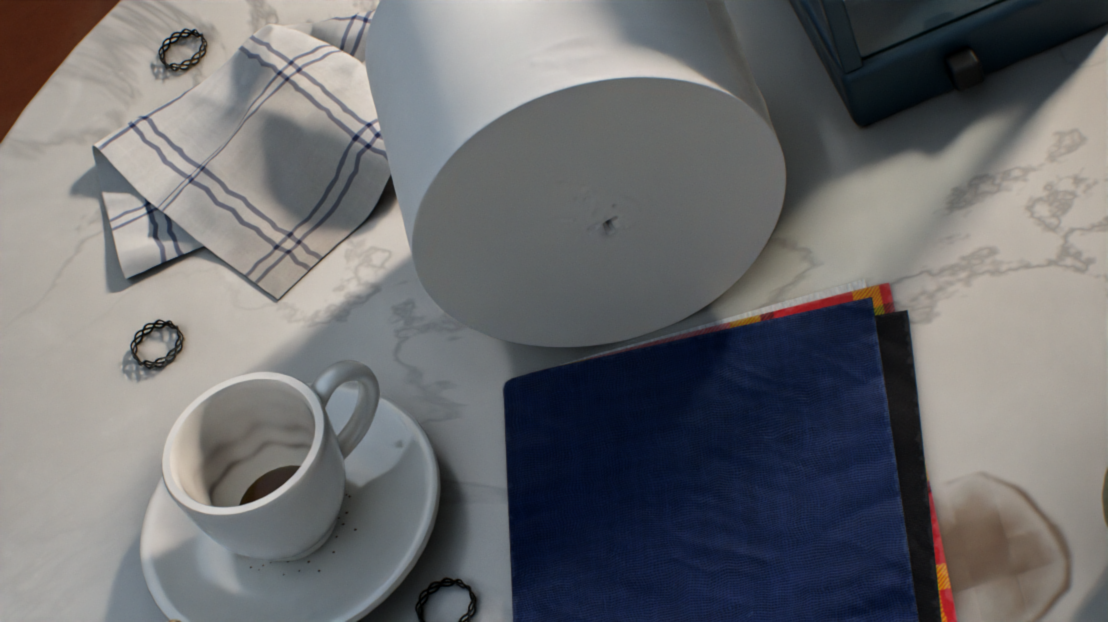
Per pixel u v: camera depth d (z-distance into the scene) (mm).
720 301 1024
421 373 1051
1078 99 1024
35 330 1132
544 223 974
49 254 1156
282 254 1109
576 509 984
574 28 946
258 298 1101
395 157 985
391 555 987
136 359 1099
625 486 983
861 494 947
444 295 992
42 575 1053
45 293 1143
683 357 1009
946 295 991
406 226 977
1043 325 969
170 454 987
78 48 1228
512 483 1001
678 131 952
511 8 958
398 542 990
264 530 970
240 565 1013
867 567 929
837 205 1033
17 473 1089
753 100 957
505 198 962
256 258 1113
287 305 1094
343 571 996
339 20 1165
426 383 1047
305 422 1001
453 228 968
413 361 1056
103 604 1035
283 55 1144
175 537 1026
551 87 930
